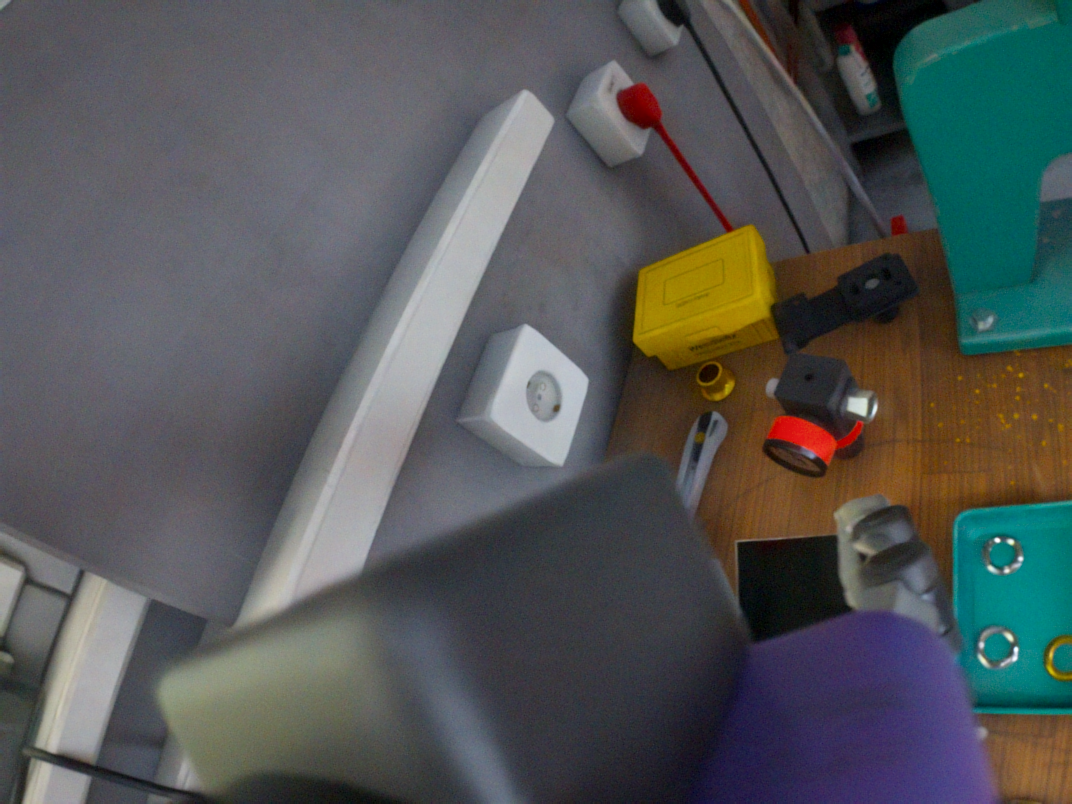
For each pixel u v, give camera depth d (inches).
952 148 10.34
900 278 14.52
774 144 40.03
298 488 12.70
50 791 8.91
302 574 11.04
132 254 10.49
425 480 15.99
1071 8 6.39
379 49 15.22
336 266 14.25
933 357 14.57
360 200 14.79
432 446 16.24
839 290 16.29
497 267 18.41
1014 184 10.34
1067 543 10.05
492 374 16.64
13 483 8.61
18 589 13.33
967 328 13.49
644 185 25.34
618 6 25.33
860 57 55.14
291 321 13.31
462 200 14.81
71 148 9.32
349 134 14.53
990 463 12.26
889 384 15.21
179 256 11.28
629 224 24.16
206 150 11.64
